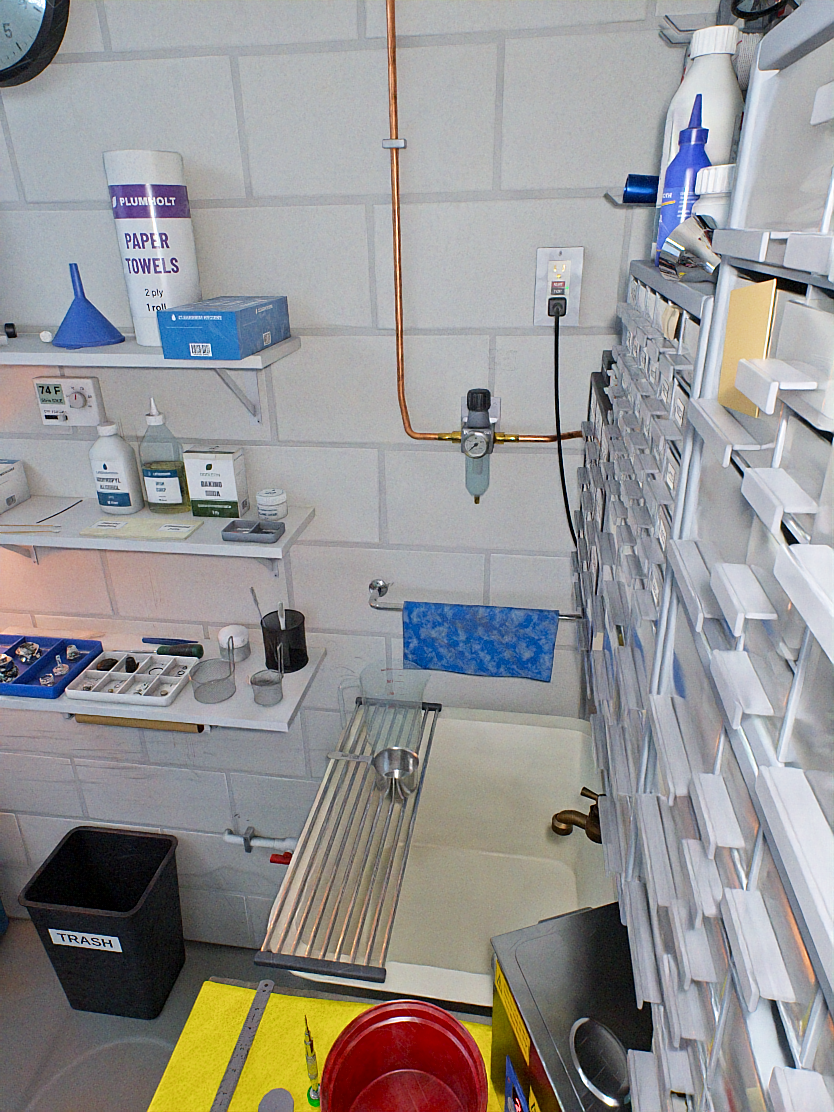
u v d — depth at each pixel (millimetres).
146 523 1336
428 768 1514
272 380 1326
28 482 1500
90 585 1582
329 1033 892
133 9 1122
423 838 1584
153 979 1784
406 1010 823
